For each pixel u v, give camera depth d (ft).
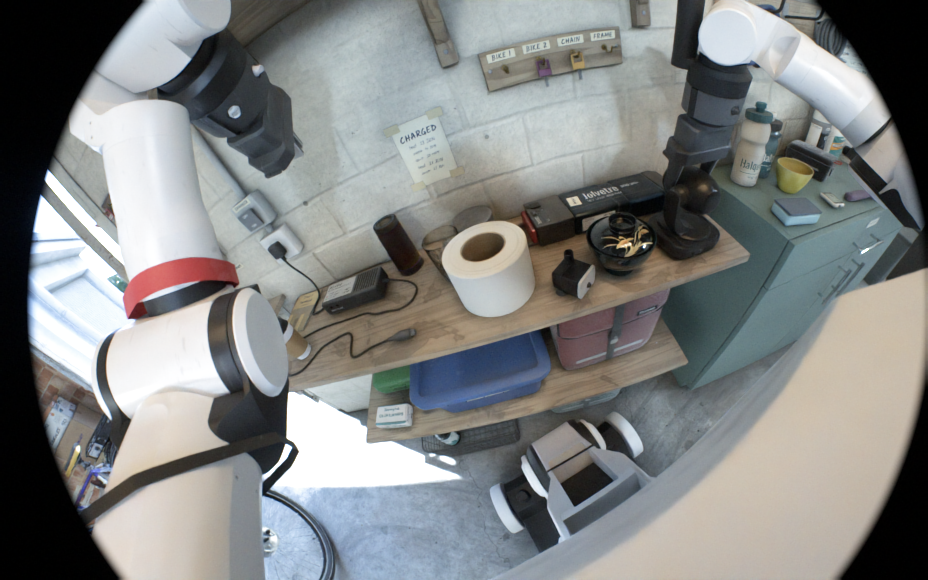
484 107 1.571
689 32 0.660
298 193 1.793
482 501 3.319
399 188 1.927
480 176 1.944
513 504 2.653
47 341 2.609
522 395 2.757
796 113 1.457
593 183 2.068
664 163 1.945
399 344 1.720
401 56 1.265
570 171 1.976
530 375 2.221
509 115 1.626
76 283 5.648
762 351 2.694
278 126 0.771
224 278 0.503
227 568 0.206
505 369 2.355
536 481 1.750
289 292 2.500
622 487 1.128
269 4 0.714
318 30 1.046
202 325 0.385
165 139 0.323
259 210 1.693
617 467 1.215
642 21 1.099
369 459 4.159
